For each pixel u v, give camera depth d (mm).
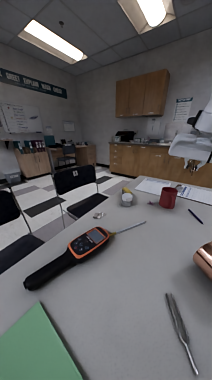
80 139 4403
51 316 268
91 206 1203
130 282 329
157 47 2400
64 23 1891
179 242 451
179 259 390
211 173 2170
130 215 597
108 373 205
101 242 406
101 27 1959
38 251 413
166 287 319
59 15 1763
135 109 2742
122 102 2848
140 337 241
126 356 220
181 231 502
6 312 273
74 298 297
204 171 2218
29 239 821
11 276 341
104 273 350
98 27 1959
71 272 352
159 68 2497
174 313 273
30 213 1811
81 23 1889
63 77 3381
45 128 3339
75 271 355
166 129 2817
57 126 3596
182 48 2215
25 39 2232
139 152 2785
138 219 570
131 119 3185
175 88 2468
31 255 400
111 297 299
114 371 206
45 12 1720
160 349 228
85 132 4230
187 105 2457
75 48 2447
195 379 200
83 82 3583
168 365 212
